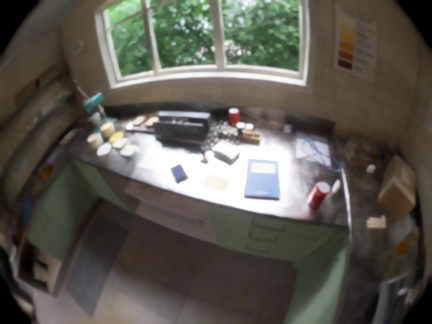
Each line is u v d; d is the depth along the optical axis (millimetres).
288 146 866
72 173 1247
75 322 515
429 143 277
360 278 332
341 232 561
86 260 1169
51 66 905
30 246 792
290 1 945
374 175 649
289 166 767
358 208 547
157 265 1227
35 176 1059
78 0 393
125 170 847
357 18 320
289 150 844
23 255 579
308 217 574
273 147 870
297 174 729
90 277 1036
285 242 810
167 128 936
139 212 1482
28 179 940
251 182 703
